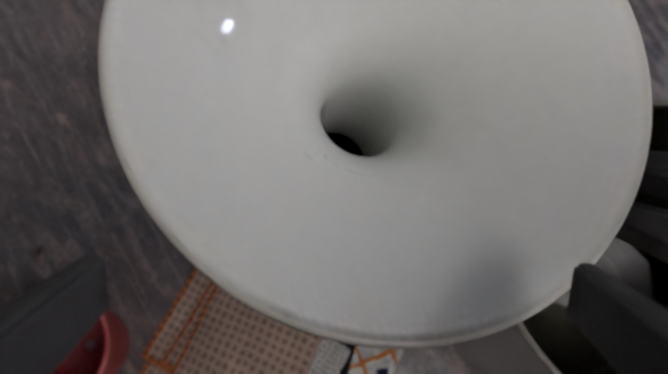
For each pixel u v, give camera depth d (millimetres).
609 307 93
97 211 546
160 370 490
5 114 578
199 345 480
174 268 531
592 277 101
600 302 96
